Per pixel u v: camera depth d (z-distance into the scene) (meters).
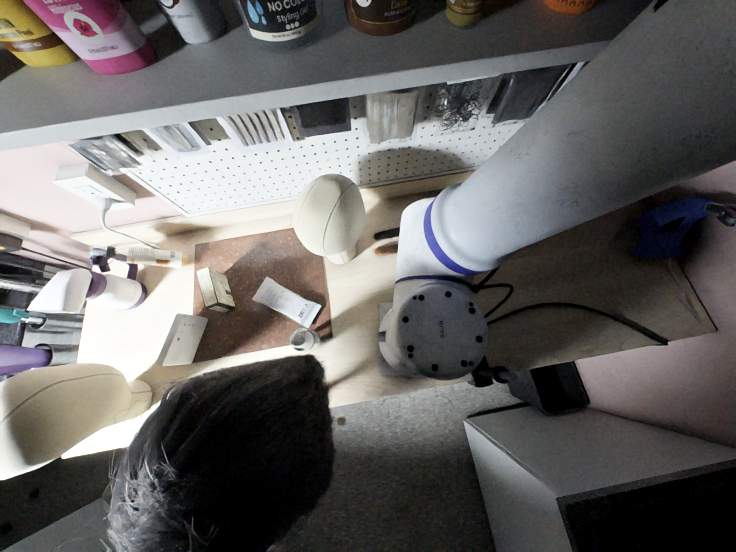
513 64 0.282
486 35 0.282
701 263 0.687
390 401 1.432
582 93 0.199
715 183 0.634
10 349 0.666
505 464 0.904
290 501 0.321
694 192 0.676
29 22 0.247
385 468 1.336
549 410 1.152
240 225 0.803
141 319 0.719
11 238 0.631
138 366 0.681
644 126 0.171
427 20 0.292
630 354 0.924
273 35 0.262
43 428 0.420
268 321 0.707
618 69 0.175
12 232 0.626
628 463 0.706
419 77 0.277
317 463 0.374
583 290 0.715
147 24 0.302
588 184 0.216
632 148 0.182
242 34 0.292
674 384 0.801
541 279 0.728
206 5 0.265
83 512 1.223
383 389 0.650
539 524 0.743
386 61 0.273
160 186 0.588
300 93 0.271
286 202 0.746
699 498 0.579
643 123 0.171
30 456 0.415
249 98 0.267
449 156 0.667
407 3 0.262
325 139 0.545
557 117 0.218
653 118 0.166
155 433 0.272
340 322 0.704
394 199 0.819
